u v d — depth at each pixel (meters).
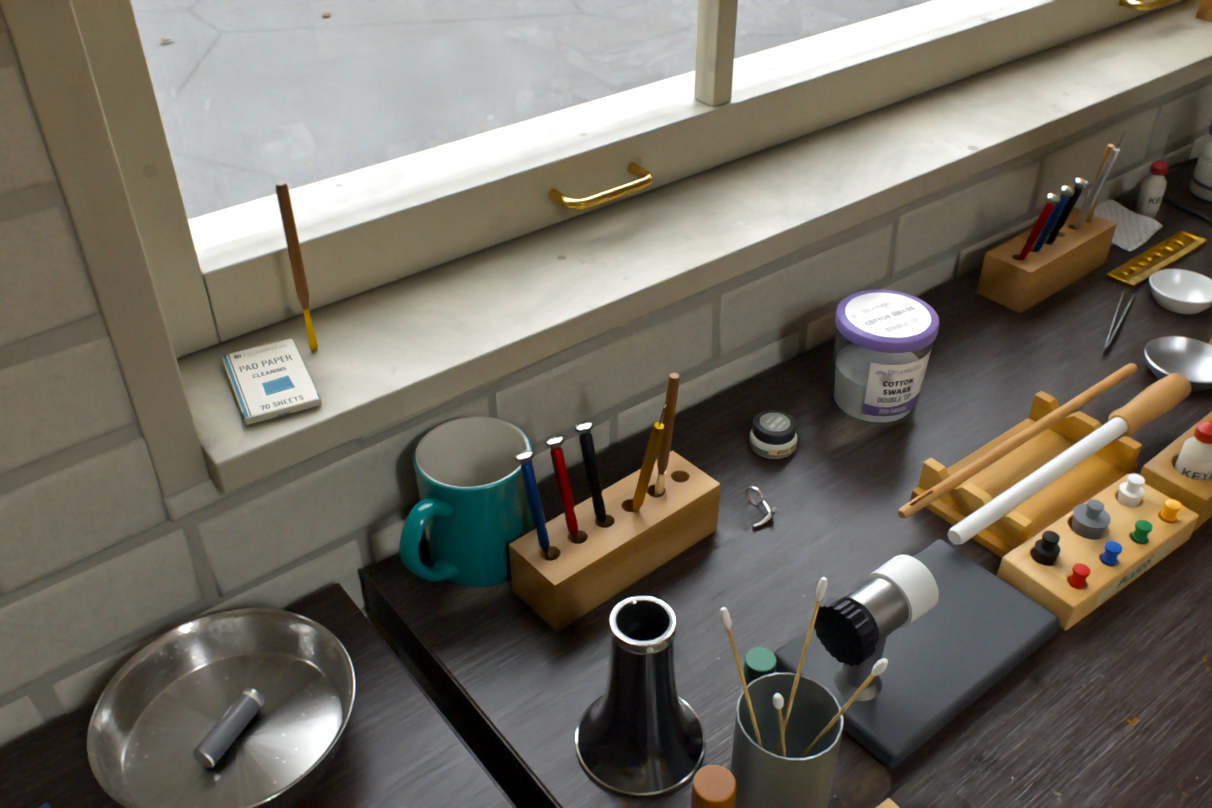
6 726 0.673
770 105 0.977
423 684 0.825
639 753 0.629
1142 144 1.248
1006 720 0.674
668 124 0.912
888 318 0.880
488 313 0.783
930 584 0.638
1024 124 1.051
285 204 0.676
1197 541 0.799
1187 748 0.658
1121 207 1.192
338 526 0.761
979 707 0.682
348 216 0.781
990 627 0.710
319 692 0.679
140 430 0.633
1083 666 0.708
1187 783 0.639
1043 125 1.052
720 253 0.851
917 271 1.083
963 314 1.049
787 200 0.924
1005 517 0.778
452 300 0.797
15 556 0.619
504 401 0.806
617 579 0.753
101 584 0.666
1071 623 0.730
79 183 0.543
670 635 0.591
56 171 0.534
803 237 0.900
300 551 0.750
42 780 0.644
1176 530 0.774
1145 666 0.708
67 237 0.554
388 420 0.716
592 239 0.871
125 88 0.631
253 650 0.704
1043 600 0.737
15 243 0.540
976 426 0.910
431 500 0.712
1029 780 0.641
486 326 0.769
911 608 0.630
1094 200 1.064
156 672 0.676
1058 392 0.947
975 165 1.010
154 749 0.647
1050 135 1.068
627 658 0.595
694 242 0.866
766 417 0.881
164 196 0.676
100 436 0.620
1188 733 0.666
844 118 1.051
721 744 0.662
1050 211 0.998
